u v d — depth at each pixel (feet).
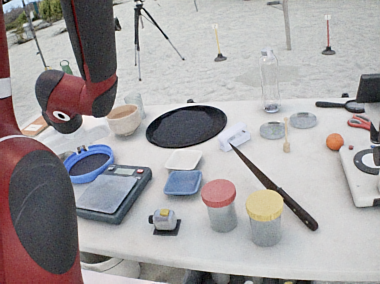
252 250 2.041
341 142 2.702
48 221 1.068
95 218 2.533
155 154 3.311
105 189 2.699
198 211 2.469
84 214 2.565
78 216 2.640
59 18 59.661
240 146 3.129
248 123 3.482
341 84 9.302
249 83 10.601
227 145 3.066
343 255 1.831
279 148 2.968
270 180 2.364
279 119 3.426
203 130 3.534
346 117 3.190
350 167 2.353
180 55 14.212
